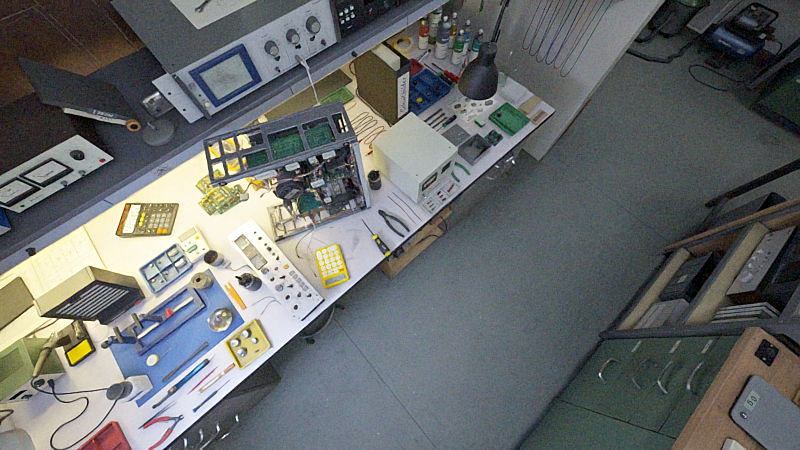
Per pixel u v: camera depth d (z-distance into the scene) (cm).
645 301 176.8
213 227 122.6
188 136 84.9
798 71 222.2
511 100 147.5
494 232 206.7
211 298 111.3
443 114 144.6
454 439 160.9
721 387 91.1
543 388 170.0
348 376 172.7
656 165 227.3
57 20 85.5
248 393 132.8
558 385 170.6
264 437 161.5
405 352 177.5
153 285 113.1
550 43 166.7
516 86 148.8
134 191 84.1
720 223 191.0
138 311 109.9
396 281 193.8
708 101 251.5
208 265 116.5
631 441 103.9
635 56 272.4
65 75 80.7
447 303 188.4
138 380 96.5
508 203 215.3
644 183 221.3
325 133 87.6
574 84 171.0
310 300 103.4
